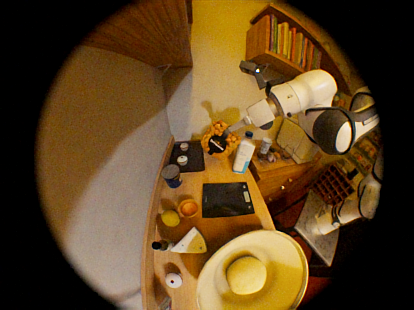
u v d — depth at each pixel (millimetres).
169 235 252
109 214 111
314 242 179
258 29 150
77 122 56
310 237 208
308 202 360
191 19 150
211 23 191
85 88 50
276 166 512
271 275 113
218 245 235
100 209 93
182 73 407
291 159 566
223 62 380
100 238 66
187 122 639
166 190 399
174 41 117
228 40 275
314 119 111
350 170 430
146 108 300
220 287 112
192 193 396
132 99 204
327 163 894
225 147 300
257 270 121
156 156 412
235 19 162
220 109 600
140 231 193
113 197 136
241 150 384
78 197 54
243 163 427
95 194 91
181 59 255
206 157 580
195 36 250
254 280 99
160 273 140
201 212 331
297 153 531
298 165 541
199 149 639
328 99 84
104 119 118
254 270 123
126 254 104
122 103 165
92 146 94
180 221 298
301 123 172
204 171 495
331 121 69
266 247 177
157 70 323
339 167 566
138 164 262
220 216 305
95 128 98
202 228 283
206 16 153
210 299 67
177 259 190
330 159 829
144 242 180
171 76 407
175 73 399
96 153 105
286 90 129
